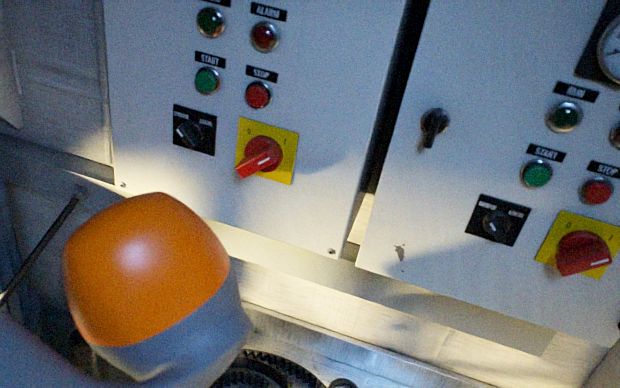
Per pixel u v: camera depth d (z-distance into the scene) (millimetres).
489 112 496
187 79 568
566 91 466
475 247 580
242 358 907
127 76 587
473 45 469
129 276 383
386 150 728
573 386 862
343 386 926
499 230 535
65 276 398
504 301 608
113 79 595
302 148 574
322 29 498
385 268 631
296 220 630
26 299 905
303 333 951
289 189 608
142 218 396
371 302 887
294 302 938
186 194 656
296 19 500
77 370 344
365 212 793
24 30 789
